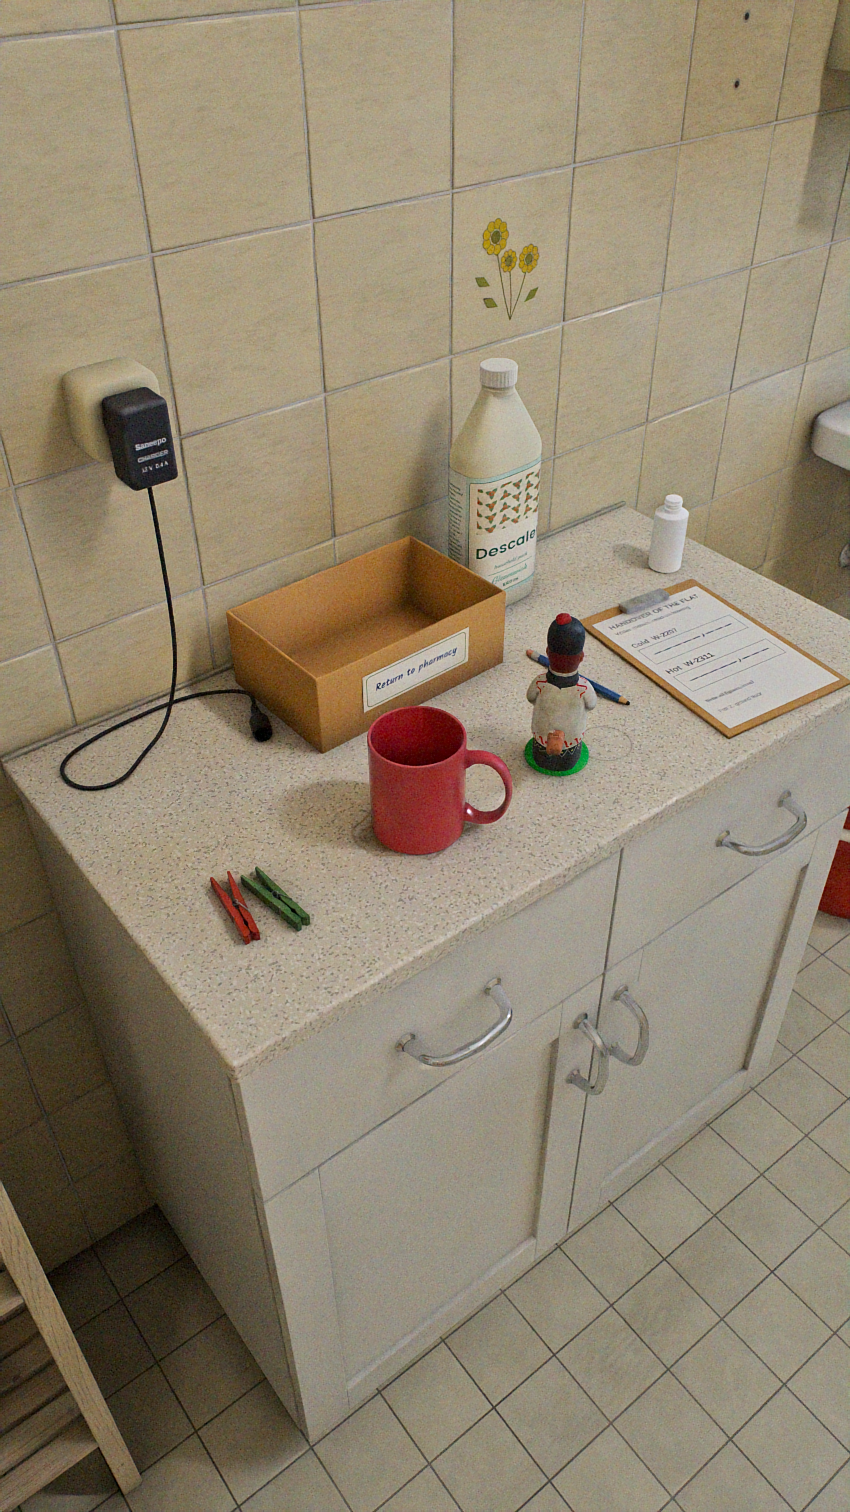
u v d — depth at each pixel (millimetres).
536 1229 1398
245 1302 1236
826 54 1250
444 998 960
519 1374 1410
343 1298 1163
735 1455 1339
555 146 1088
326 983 849
